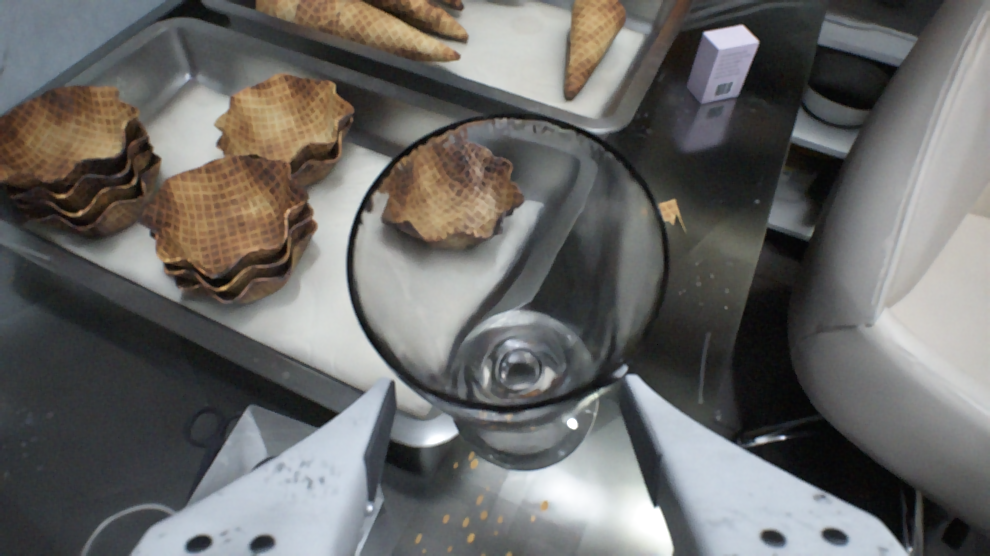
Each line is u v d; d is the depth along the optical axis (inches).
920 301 44.63
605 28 29.80
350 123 24.99
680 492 5.07
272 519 4.62
